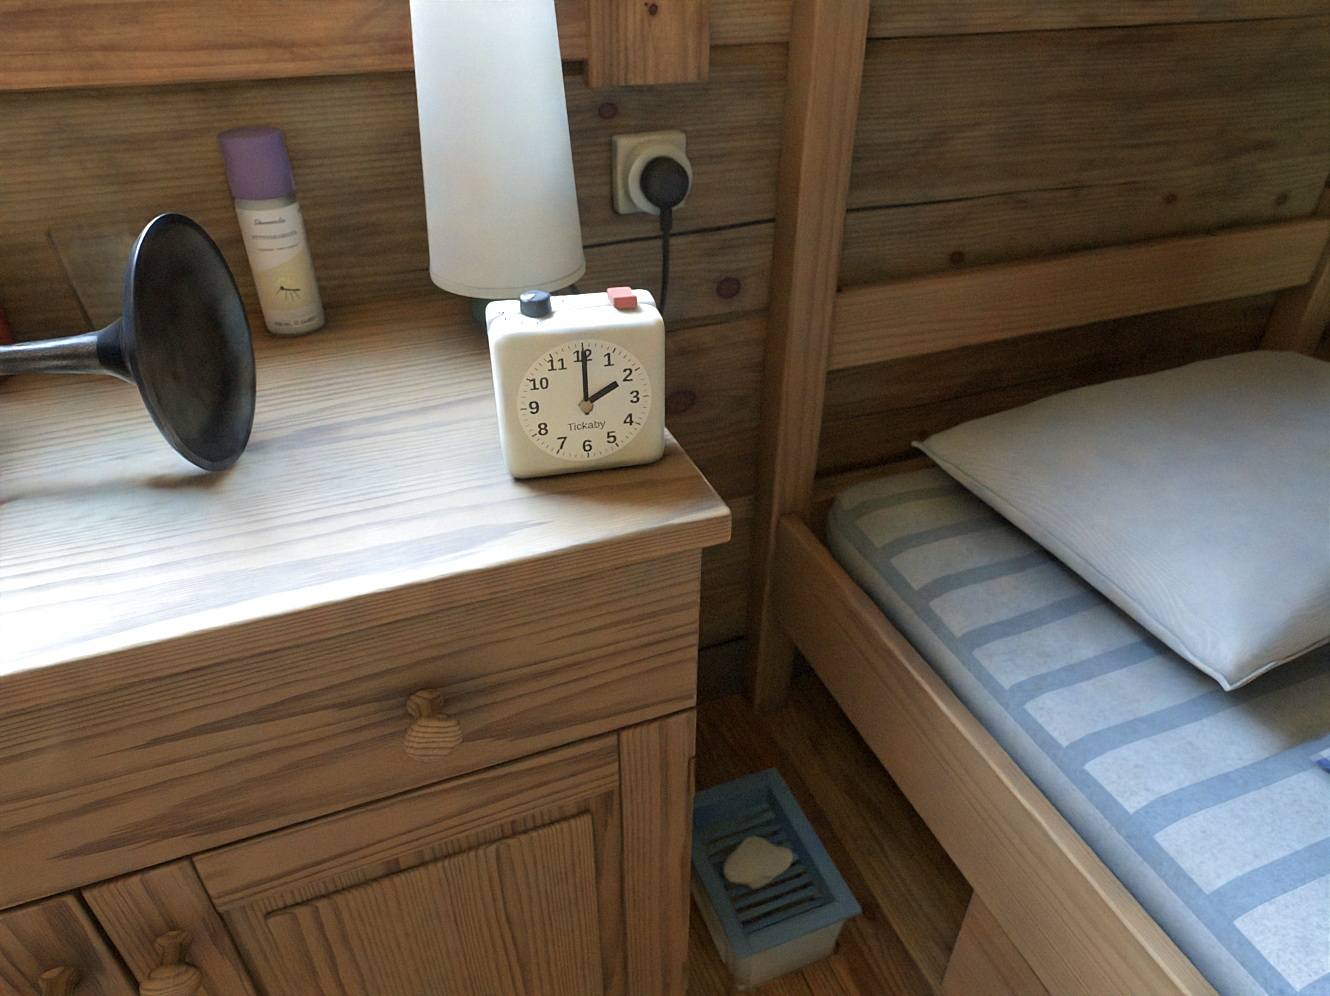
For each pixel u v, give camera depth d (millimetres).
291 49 678
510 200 641
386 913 640
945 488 1050
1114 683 797
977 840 819
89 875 519
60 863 507
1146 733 747
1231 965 615
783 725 1274
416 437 604
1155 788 696
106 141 681
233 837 544
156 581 478
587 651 570
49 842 496
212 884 559
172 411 526
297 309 725
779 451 1028
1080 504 852
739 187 891
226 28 657
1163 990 635
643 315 520
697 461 1059
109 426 614
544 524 522
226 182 725
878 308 987
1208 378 1009
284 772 531
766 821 1064
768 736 1257
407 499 543
